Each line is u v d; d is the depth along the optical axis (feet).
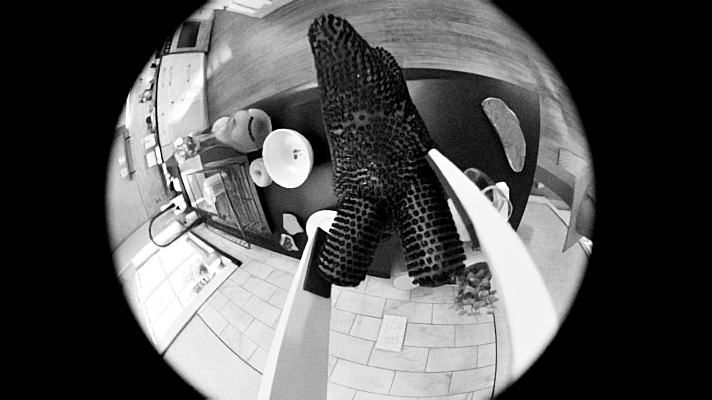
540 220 2.045
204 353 0.741
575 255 0.814
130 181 2.631
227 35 3.279
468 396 0.361
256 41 3.366
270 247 2.340
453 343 0.938
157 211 4.388
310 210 1.688
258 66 3.861
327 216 1.569
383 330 1.223
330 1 2.275
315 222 1.660
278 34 3.144
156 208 4.328
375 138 0.174
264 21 2.880
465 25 1.712
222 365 0.710
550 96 1.408
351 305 1.536
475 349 0.785
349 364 0.952
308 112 1.222
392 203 0.192
